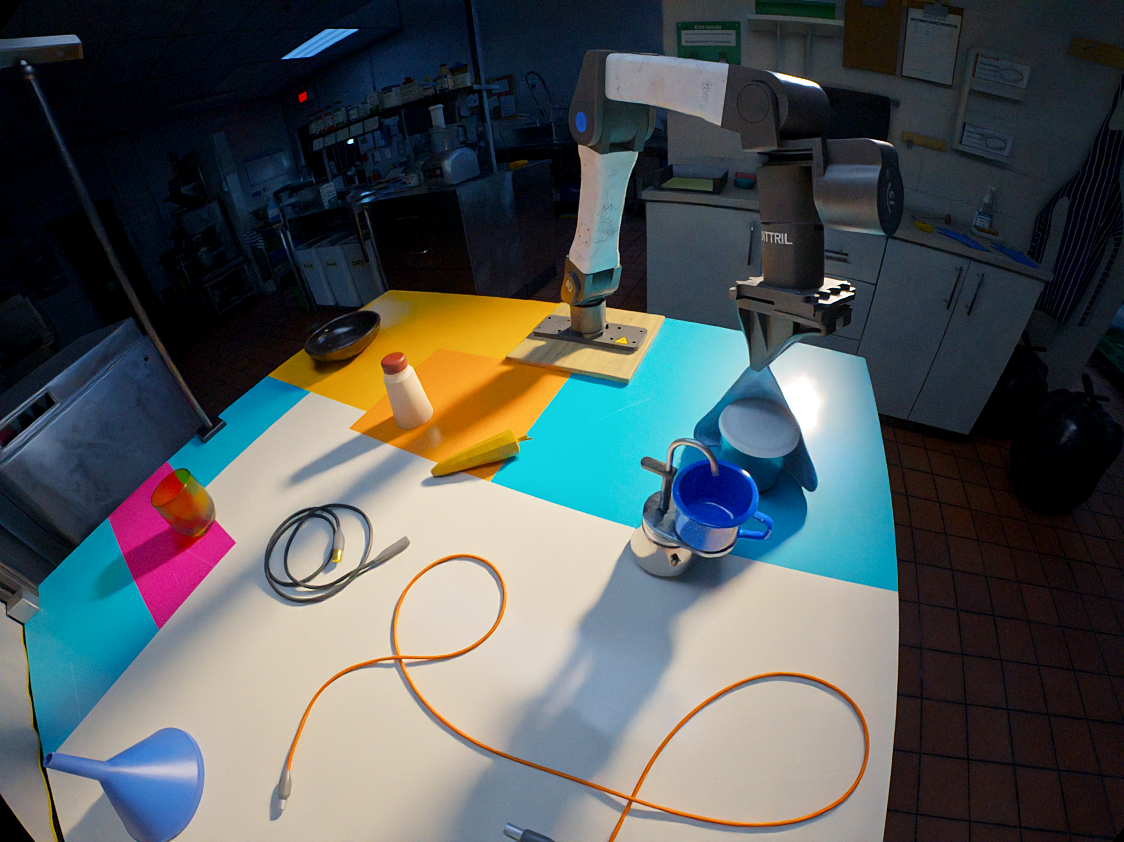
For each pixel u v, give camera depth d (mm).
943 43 857
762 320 364
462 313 891
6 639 243
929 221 1203
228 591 381
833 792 206
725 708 281
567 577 400
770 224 298
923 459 1414
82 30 1180
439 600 385
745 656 315
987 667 745
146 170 3796
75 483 709
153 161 3843
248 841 181
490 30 3782
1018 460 1135
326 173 2767
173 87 2840
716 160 1644
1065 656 667
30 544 742
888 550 367
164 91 2811
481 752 268
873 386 1456
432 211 2056
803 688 280
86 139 2776
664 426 559
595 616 365
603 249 582
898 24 899
